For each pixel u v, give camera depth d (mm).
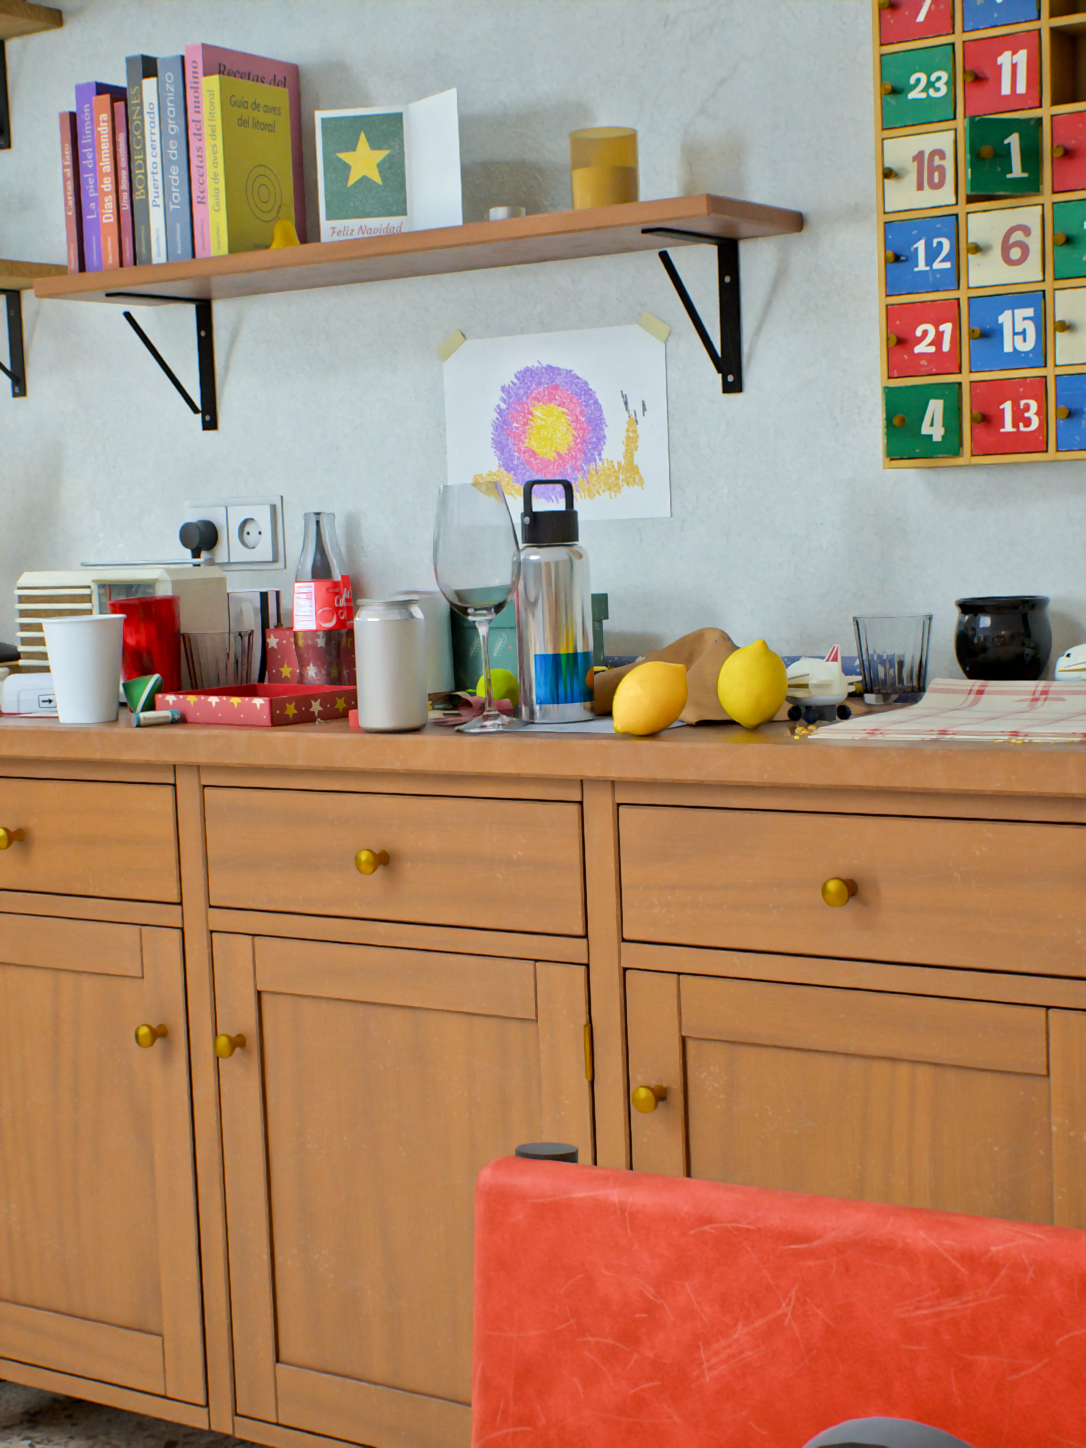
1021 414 2167
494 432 2587
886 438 2195
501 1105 2110
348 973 2188
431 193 2448
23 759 2405
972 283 2181
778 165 2359
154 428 2875
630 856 1996
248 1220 2291
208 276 2543
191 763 2250
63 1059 2426
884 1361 693
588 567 2147
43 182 2939
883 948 1869
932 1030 1852
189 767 2275
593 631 2417
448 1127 2147
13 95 2953
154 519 2890
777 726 2043
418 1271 2184
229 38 2746
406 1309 2197
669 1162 2005
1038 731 1835
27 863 2417
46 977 2428
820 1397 704
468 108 2565
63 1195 2446
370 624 2115
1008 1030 1815
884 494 2329
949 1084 1855
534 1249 757
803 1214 710
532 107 2518
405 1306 2197
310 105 2688
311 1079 2236
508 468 2581
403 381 2652
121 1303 2413
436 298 2615
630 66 2445
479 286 2580
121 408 2903
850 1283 699
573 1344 749
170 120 2579
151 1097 2349
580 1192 749
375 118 2482
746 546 2423
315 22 2672
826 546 2371
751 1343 716
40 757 2365
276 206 2617
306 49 2683
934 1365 685
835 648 2021
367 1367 2232
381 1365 2221
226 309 2790
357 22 2639
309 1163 2248
